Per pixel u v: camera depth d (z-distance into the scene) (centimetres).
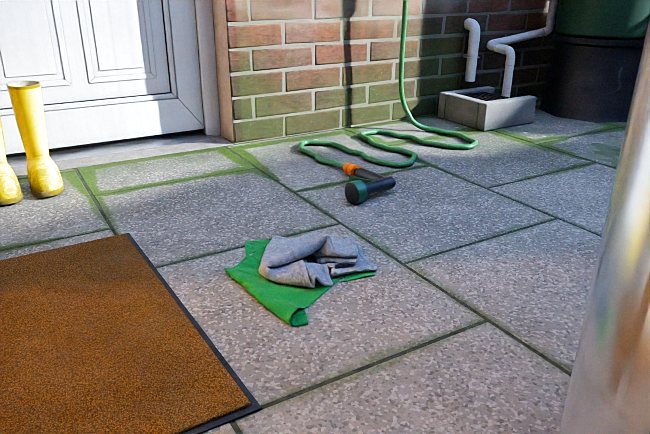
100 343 87.4
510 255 117.2
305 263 107.1
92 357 84.3
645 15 206.2
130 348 86.3
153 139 190.3
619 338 47.3
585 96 220.4
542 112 234.9
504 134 203.8
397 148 181.4
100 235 124.5
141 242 121.5
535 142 194.0
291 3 182.6
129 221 131.5
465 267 112.3
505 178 160.5
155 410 74.3
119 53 176.3
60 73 170.2
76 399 76.1
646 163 43.3
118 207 139.0
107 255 114.1
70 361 83.4
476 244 121.8
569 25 217.4
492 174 163.6
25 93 142.2
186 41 183.8
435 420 74.3
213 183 155.0
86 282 104.3
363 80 206.4
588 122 220.0
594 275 53.5
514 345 89.2
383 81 211.4
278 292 101.2
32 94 143.2
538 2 237.4
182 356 84.6
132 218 133.0
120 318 93.7
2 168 142.5
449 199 145.6
